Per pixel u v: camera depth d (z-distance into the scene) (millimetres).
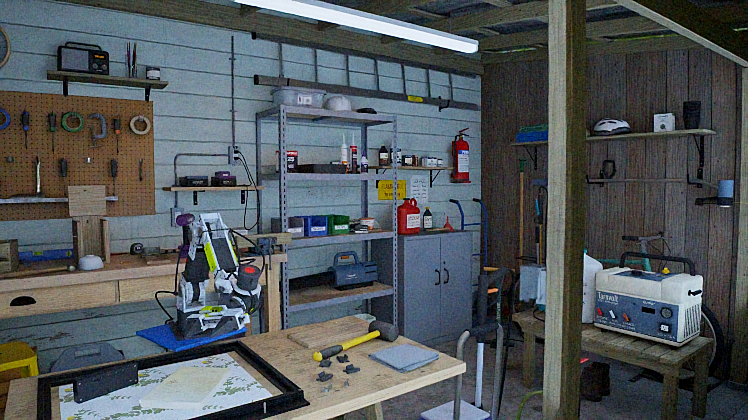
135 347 2840
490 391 2900
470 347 3689
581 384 2780
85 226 2454
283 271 2952
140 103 2782
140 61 2794
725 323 2925
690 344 2409
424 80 4132
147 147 2817
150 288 2361
